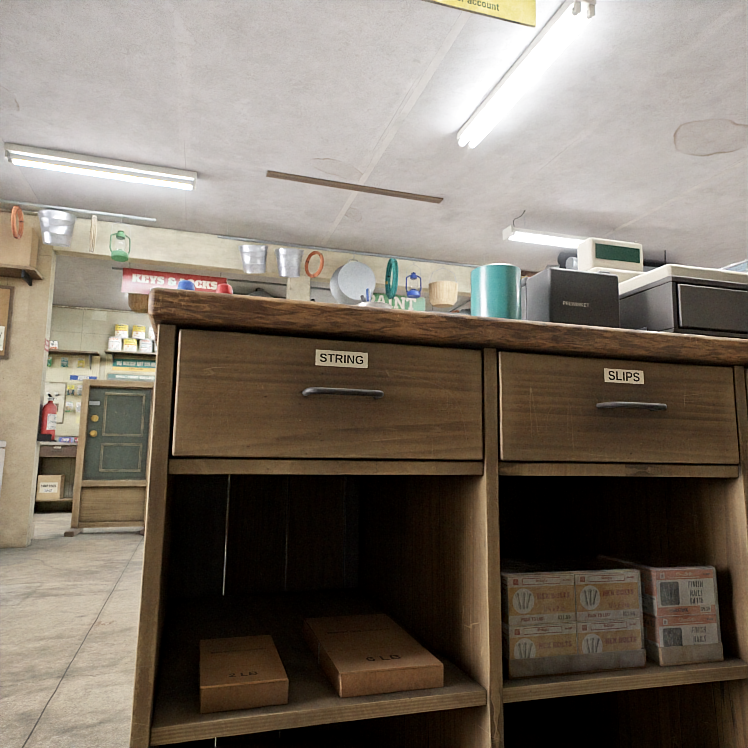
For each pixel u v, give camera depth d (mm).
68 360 8336
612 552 1307
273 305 792
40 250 5186
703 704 1071
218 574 1397
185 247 5546
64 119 3768
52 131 3910
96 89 3455
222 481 1425
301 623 1161
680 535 1133
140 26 2948
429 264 6262
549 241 5191
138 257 5413
